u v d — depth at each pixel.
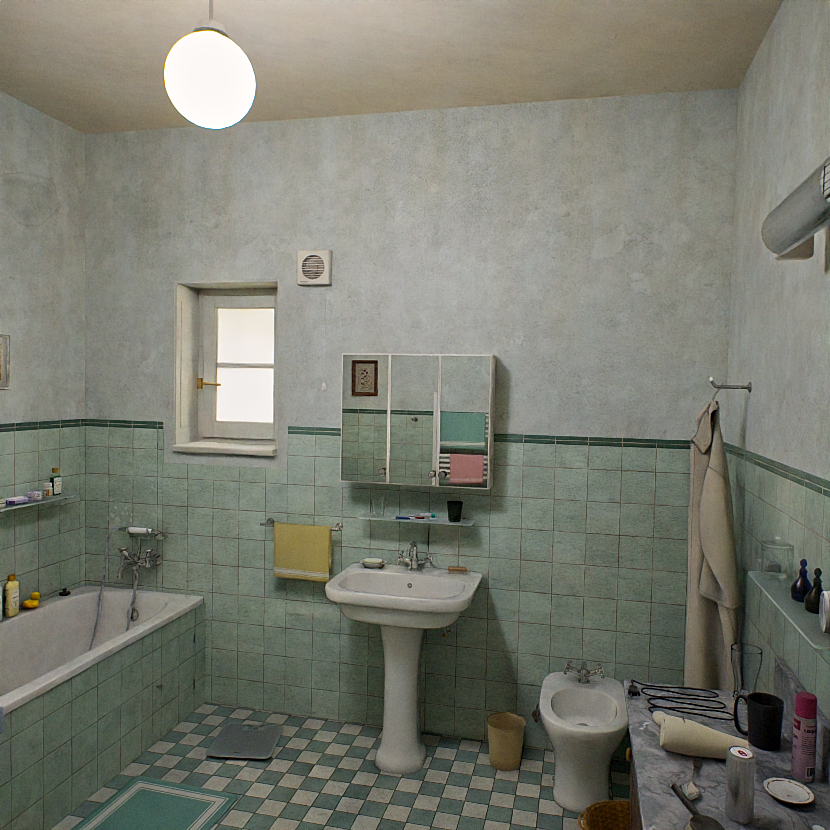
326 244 3.502
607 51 2.746
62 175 3.640
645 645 3.211
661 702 2.062
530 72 2.943
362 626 3.523
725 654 2.682
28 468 3.465
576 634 3.280
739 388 2.665
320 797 2.904
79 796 2.810
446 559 3.411
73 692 2.758
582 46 2.710
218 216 3.631
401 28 2.602
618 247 3.182
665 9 2.435
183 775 3.045
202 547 3.713
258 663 3.662
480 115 3.304
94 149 3.784
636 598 3.212
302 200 3.522
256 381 3.862
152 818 2.730
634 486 3.196
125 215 3.756
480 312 3.337
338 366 3.510
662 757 1.752
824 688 1.752
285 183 3.540
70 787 2.758
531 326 3.285
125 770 3.074
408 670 3.111
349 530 3.520
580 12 2.466
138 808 2.792
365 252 3.457
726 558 2.591
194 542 3.722
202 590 3.722
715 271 3.092
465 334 3.357
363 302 3.468
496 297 3.317
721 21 2.507
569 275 3.236
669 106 3.111
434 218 3.372
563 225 3.235
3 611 3.340
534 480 3.299
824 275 1.870
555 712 3.022
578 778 2.821
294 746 3.307
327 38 2.689
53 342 3.613
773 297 2.374
